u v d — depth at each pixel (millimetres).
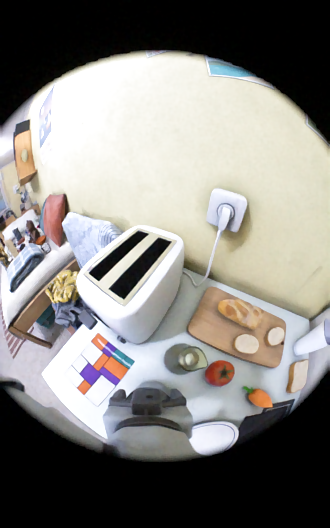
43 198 1052
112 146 289
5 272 535
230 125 130
